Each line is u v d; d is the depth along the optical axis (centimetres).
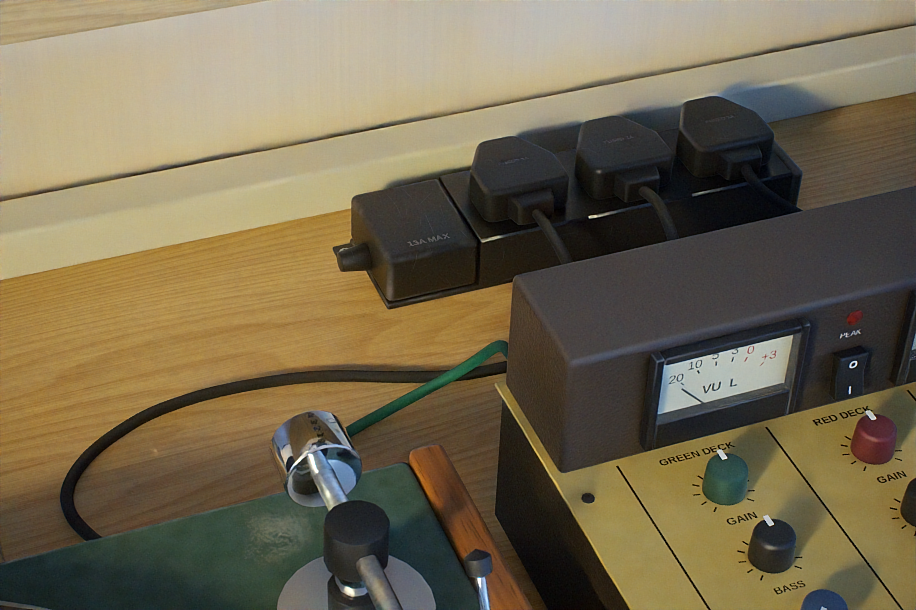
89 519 86.6
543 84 112.5
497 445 91.3
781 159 105.0
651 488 76.7
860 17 118.8
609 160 100.6
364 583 66.6
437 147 105.4
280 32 103.3
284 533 75.2
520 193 98.6
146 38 100.4
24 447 90.1
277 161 103.8
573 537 77.0
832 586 72.9
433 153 105.3
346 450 70.4
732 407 77.5
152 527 75.2
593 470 77.4
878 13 119.2
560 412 75.3
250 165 103.4
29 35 67.5
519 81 111.7
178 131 104.8
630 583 72.7
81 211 99.7
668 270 77.8
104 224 99.8
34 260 99.6
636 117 109.3
